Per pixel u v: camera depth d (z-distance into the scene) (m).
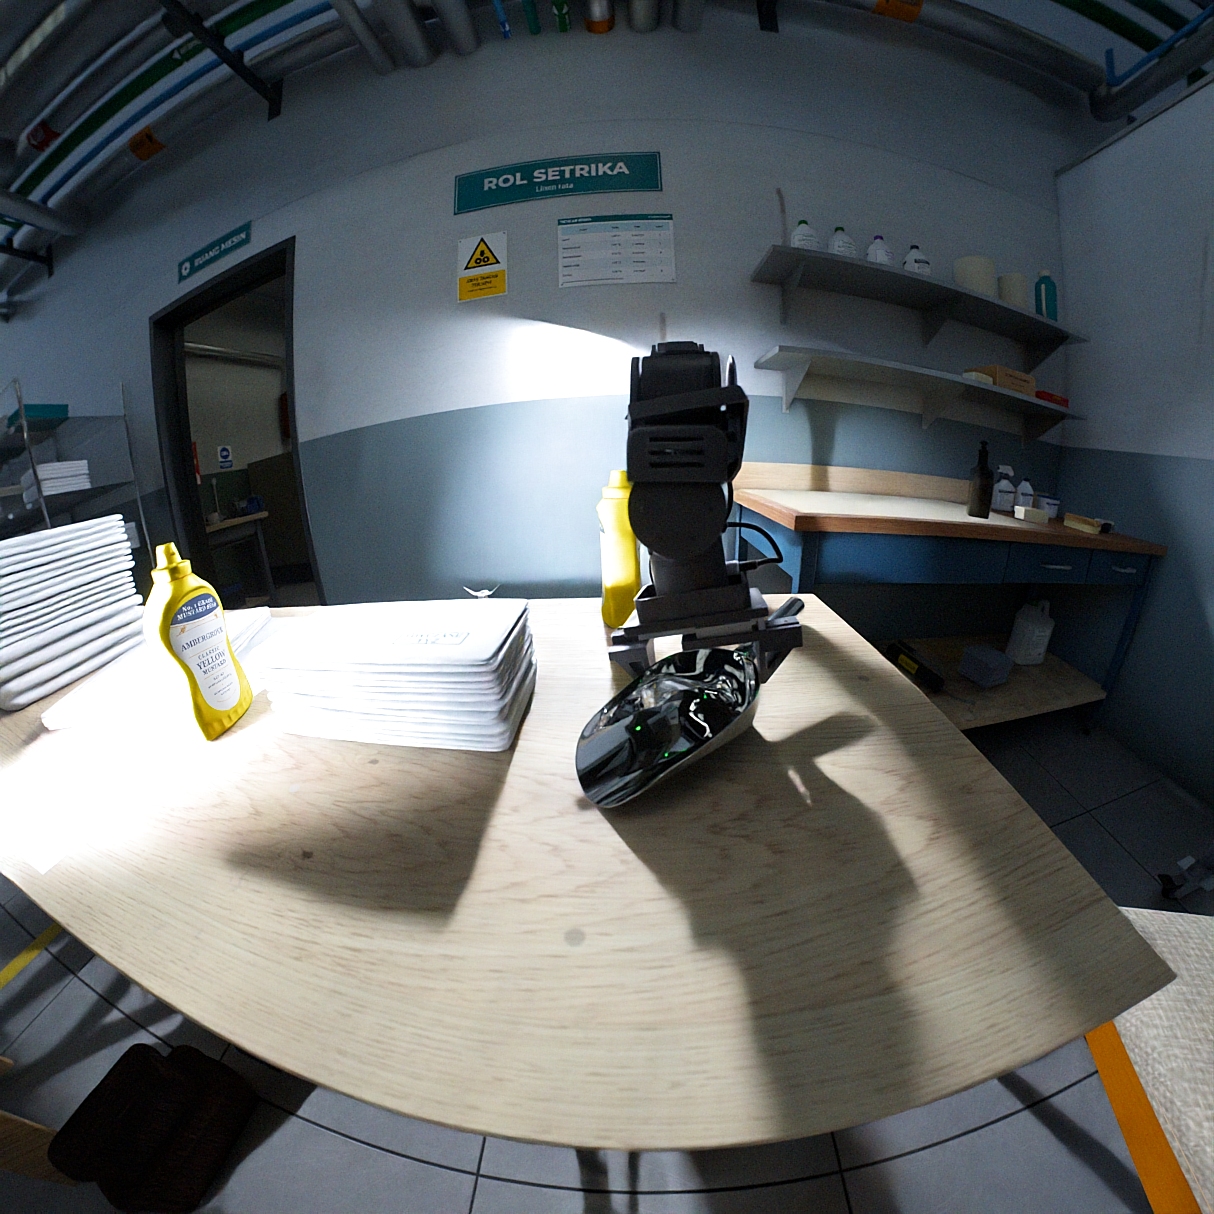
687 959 0.153
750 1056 0.106
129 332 1.123
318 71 0.732
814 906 0.171
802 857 0.202
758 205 1.067
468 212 1.095
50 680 0.310
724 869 0.201
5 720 0.230
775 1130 0.076
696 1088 0.096
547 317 1.267
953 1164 0.232
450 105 0.883
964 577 0.893
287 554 3.783
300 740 0.301
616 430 1.414
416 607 0.373
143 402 1.283
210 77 0.639
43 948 0.349
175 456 1.477
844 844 0.205
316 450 1.436
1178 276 0.523
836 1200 0.238
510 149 0.989
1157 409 0.756
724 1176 0.300
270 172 0.917
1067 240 0.878
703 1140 0.077
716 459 0.213
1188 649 0.732
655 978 0.145
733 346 1.288
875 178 0.960
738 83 0.839
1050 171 0.778
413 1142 0.327
